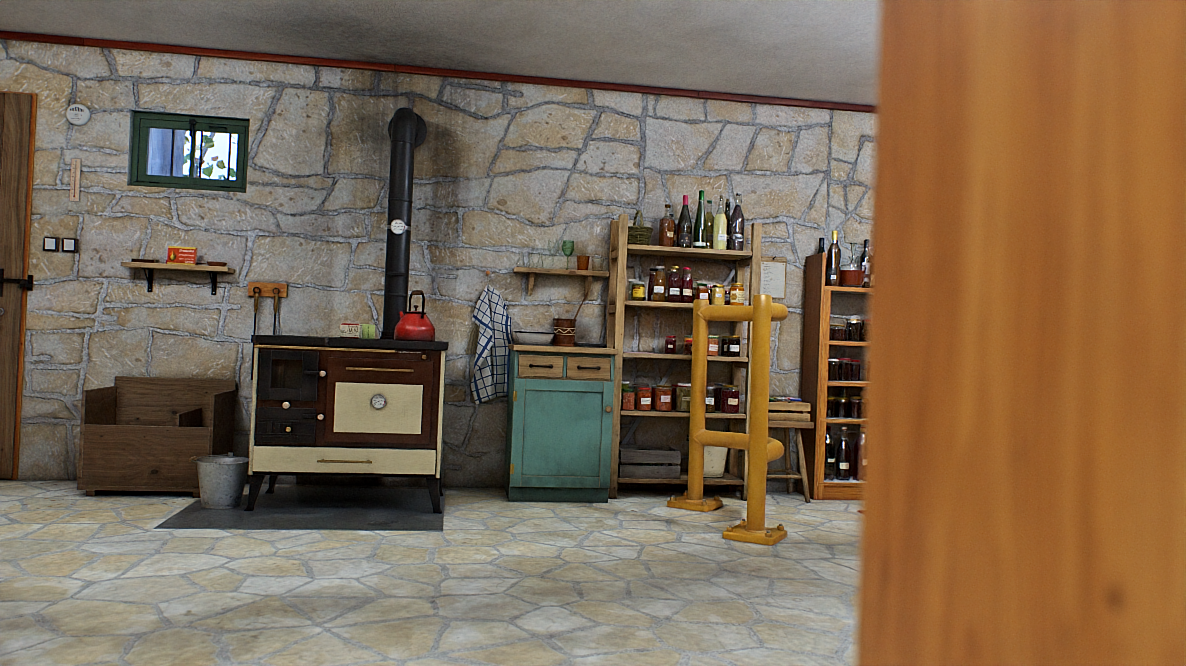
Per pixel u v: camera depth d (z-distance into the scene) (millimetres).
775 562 3450
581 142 4992
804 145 5190
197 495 4248
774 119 5161
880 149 462
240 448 4702
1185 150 267
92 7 4130
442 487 4828
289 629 2453
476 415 4891
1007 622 341
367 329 4211
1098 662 293
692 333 5062
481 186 4904
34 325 4554
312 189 4770
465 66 4797
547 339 4734
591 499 4554
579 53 4500
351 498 4382
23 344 4535
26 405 4545
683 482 4748
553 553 3448
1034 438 330
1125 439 286
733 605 2855
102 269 4606
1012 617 339
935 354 401
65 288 4578
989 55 369
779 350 5156
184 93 4672
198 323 4675
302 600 2718
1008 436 346
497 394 4869
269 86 4740
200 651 2259
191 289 4671
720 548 3652
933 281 405
